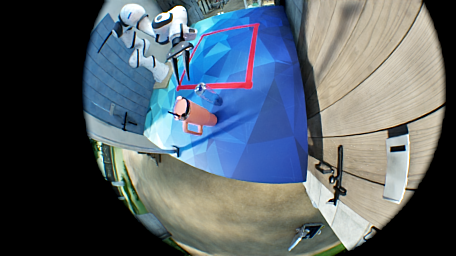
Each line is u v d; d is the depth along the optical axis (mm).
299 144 381
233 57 623
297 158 356
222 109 484
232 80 549
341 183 184
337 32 257
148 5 498
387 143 73
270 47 624
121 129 318
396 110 76
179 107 274
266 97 486
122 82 408
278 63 563
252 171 350
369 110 155
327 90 386
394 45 69
